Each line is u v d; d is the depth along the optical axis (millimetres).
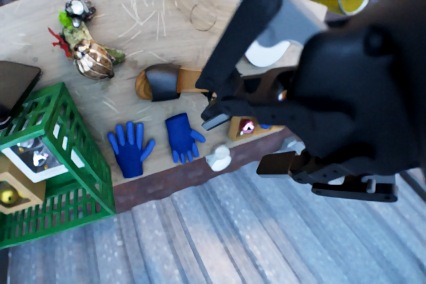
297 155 126
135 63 352
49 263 388
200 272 437
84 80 321
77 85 320
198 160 2212
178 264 444
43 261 387
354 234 503
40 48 238
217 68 77
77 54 212
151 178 2028
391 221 507
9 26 183
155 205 570
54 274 369
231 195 613
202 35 375
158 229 510
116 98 384
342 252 460
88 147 380
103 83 346
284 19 50
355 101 51
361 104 51
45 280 348
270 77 86
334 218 542
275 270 429
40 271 359
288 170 122
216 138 657
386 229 499
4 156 293
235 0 345
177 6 308
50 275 363
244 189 649
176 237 509
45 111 229
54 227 350
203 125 133
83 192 433
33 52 235
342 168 73
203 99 506
